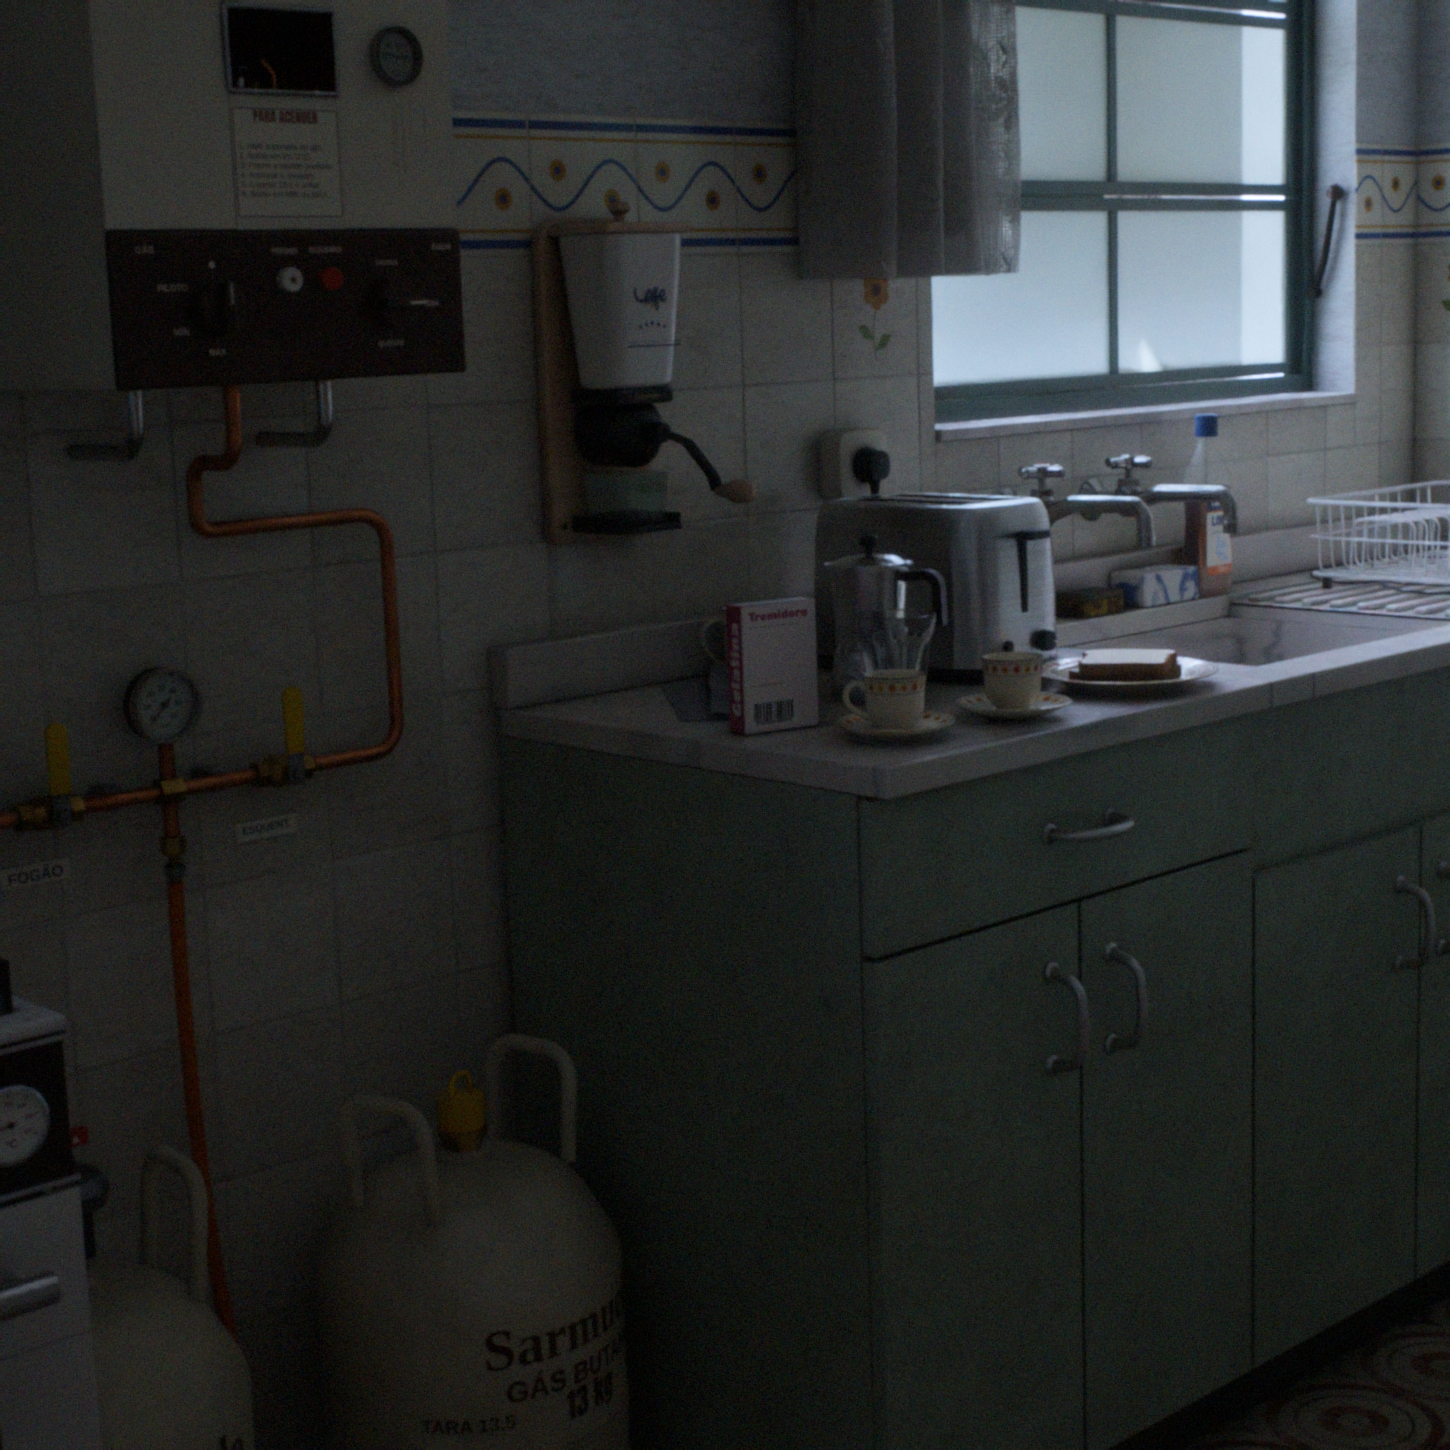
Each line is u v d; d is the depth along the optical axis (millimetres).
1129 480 3199
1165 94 3432
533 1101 2632
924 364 3009
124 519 2272
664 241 2550
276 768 2357
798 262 2843
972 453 3087
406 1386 2271
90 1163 2313
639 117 2655
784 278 2830
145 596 2295
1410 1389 2883
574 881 2527
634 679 2684
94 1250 2058
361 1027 2517
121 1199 2340
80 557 2245
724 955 2372
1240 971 2632
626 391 2552
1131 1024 2505
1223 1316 2675
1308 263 3680
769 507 2849
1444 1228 2992
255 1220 2449
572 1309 2298
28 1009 1608
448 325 2224
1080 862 2419
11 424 2185
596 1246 2344
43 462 2210
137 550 2284
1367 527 3444
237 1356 2130
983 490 3111
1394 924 2842
